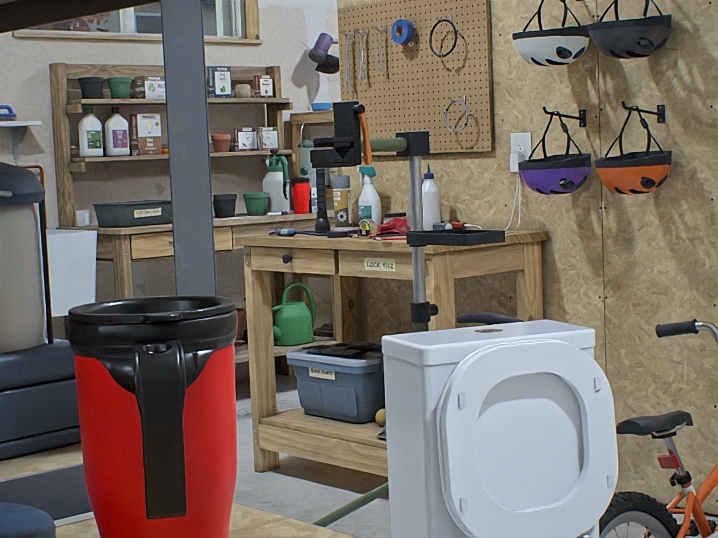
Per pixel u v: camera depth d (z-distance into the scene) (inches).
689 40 155.16
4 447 38.72
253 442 190.69
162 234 229.48
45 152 239.13
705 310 156.77
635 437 166.00
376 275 168.12
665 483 163.22
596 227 167.65
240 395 252.55
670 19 153.48
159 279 256.31
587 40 162.82
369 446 172.04
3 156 233.71
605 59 164.34
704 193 155.47
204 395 27.29
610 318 167.27
